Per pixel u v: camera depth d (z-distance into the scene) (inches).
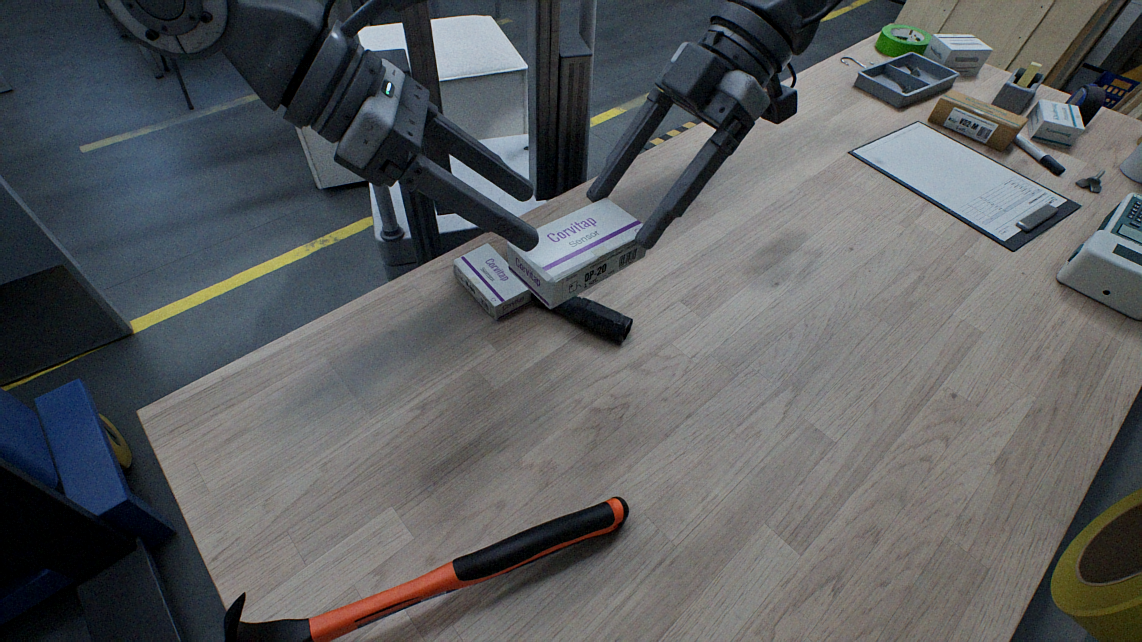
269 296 75.62
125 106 105.00
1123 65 129.64
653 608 20.57
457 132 16.39
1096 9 82.52
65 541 44.09
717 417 25.98
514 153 57.31
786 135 42.36
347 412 25.37
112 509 47.01
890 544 22.46
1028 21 87.52
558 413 25.78
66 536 43.86
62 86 108.76
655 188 37.32
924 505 23.59
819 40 136.99
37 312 61.87
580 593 20.80
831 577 21.54
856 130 43.24
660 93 18.23
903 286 32.17
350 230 84.91
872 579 21.55
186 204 87.35
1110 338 30.19
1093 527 14.75
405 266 50.71
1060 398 27.48
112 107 104.60
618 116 109.82
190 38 11.59
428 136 16.25
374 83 13.35
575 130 39.92
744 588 21.15
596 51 128.11
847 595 21.13
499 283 29.26
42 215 84.35
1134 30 123.20
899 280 32.49
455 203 14.87
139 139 98.23
